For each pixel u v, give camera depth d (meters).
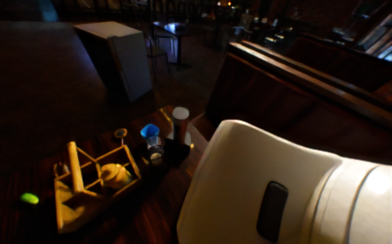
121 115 1.541
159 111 0.721
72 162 0.291
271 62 0.665
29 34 2.595
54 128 1.286
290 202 0.051
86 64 2.180
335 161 0.059
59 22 3.332
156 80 2.194
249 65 0.721
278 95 0.667
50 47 2.375
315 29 8.494
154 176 0.481
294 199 0.052
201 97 2.066
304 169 0.056
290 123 0.676
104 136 0.560
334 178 0.054
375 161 0.488
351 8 7.114
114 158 0.483
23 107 1.395
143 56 1.552
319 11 8.036
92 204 0.390
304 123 0.614
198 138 0.636
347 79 1.631
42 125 1.287
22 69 1.823
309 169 0.056
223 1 6.163
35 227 0.344
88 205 0.387
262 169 0.054
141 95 1.828
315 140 0.611
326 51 1.683
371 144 0.478
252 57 0.722
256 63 0.731
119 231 0.365
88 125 1.373
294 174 0.054
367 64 1.479
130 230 0.370
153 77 2.244
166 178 0.483
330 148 0.572
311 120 0.589
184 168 0.520
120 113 1.560
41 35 2.652
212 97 1.022
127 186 0.389
